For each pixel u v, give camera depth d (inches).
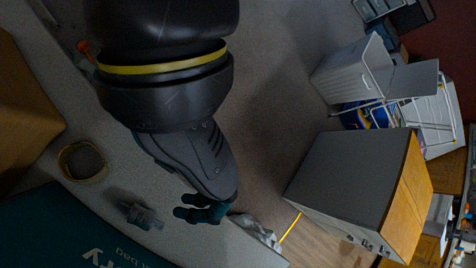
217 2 2.35
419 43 80.46
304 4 66.29
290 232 55.98
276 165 55.35
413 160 33.94
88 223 7.11
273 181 54.61
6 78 4.50
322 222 51.48
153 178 9.86
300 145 59.34
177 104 2.58
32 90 6.26
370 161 39.17
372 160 38.88
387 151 36.89
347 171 42.84
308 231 58.94
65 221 5.84
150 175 9.81
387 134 39.66
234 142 50.78
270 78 56.69
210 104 2.95
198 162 4.02
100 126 8.93
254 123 53.48
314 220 56.15
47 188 6.46
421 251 60.48
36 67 7.46
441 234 50.09
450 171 73.31
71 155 8.16
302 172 55.70
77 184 8.15
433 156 84.51
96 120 8.86
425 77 38.63
